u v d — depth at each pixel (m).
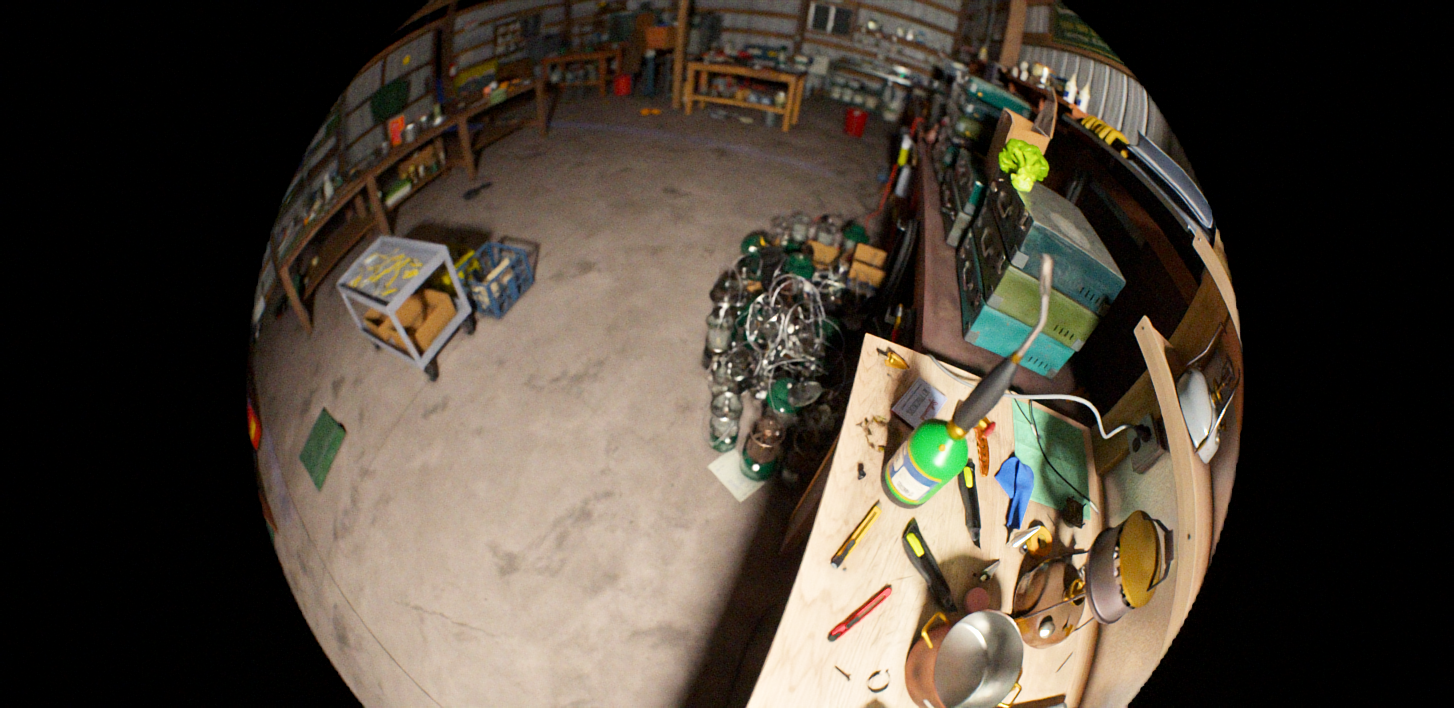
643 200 3.021
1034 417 0.786
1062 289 0.745
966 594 0.541
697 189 3.198
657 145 3.819
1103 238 0.961
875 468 0.681
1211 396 0.284
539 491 1.561
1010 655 0.418
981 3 2.630
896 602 0.540
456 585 1.236
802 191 3.365
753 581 1.453
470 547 1.352
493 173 3.378
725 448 1.748
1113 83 0.647
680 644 1.274
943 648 0.489
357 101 2.297
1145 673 0.198
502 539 1.405
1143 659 0.247
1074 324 0.790
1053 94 0.783
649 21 4.145
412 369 1.832
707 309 2.303
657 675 1.189
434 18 2.489
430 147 2.942
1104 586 0.336
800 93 4.352
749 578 1.458
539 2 4.695
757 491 1.684
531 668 1.111
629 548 1.477
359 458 1.442
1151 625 0.295
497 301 2.196
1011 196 0.816
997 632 0.459
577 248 2.569
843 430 0.722
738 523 1.591
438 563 1.270
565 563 1.399
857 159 4.127
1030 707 0.395
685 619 1.336
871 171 3.943
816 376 1.698
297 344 1.777
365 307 2.092
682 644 1.275
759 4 5.103
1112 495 0.637
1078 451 0.739
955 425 0.509
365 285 1.444
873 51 5.262
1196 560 0.184
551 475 1.613
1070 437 0.762
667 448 1.761
